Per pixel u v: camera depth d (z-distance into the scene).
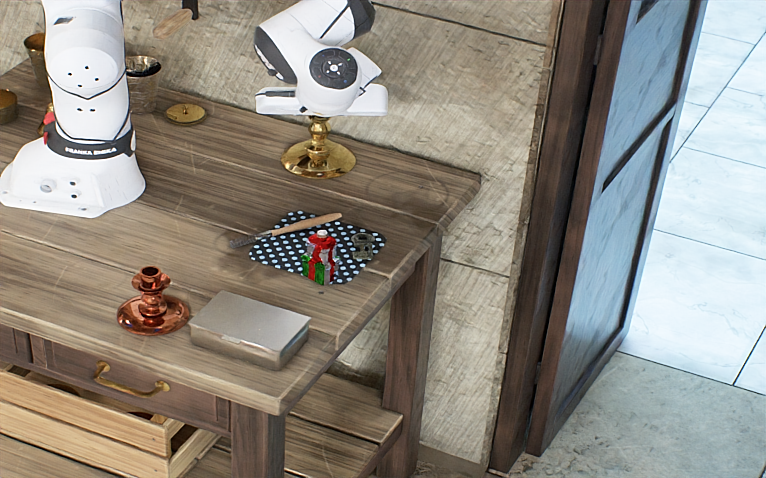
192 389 2.395
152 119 2.824
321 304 2.432
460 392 3.157
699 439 3.377
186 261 2.503
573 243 2.877
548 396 3.168
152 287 2.335
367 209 2.634
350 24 2.404
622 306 3.501
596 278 3.143
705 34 4.776
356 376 3.255
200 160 2.728
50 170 2.562
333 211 2.626
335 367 3.264
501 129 2.676
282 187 2.674
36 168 2.568
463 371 3.115
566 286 2.953
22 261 2.486
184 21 2.561
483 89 2.637
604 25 2.550
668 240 3.939
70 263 2.487
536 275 2.868
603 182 2.821
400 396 3.049
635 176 3.088
